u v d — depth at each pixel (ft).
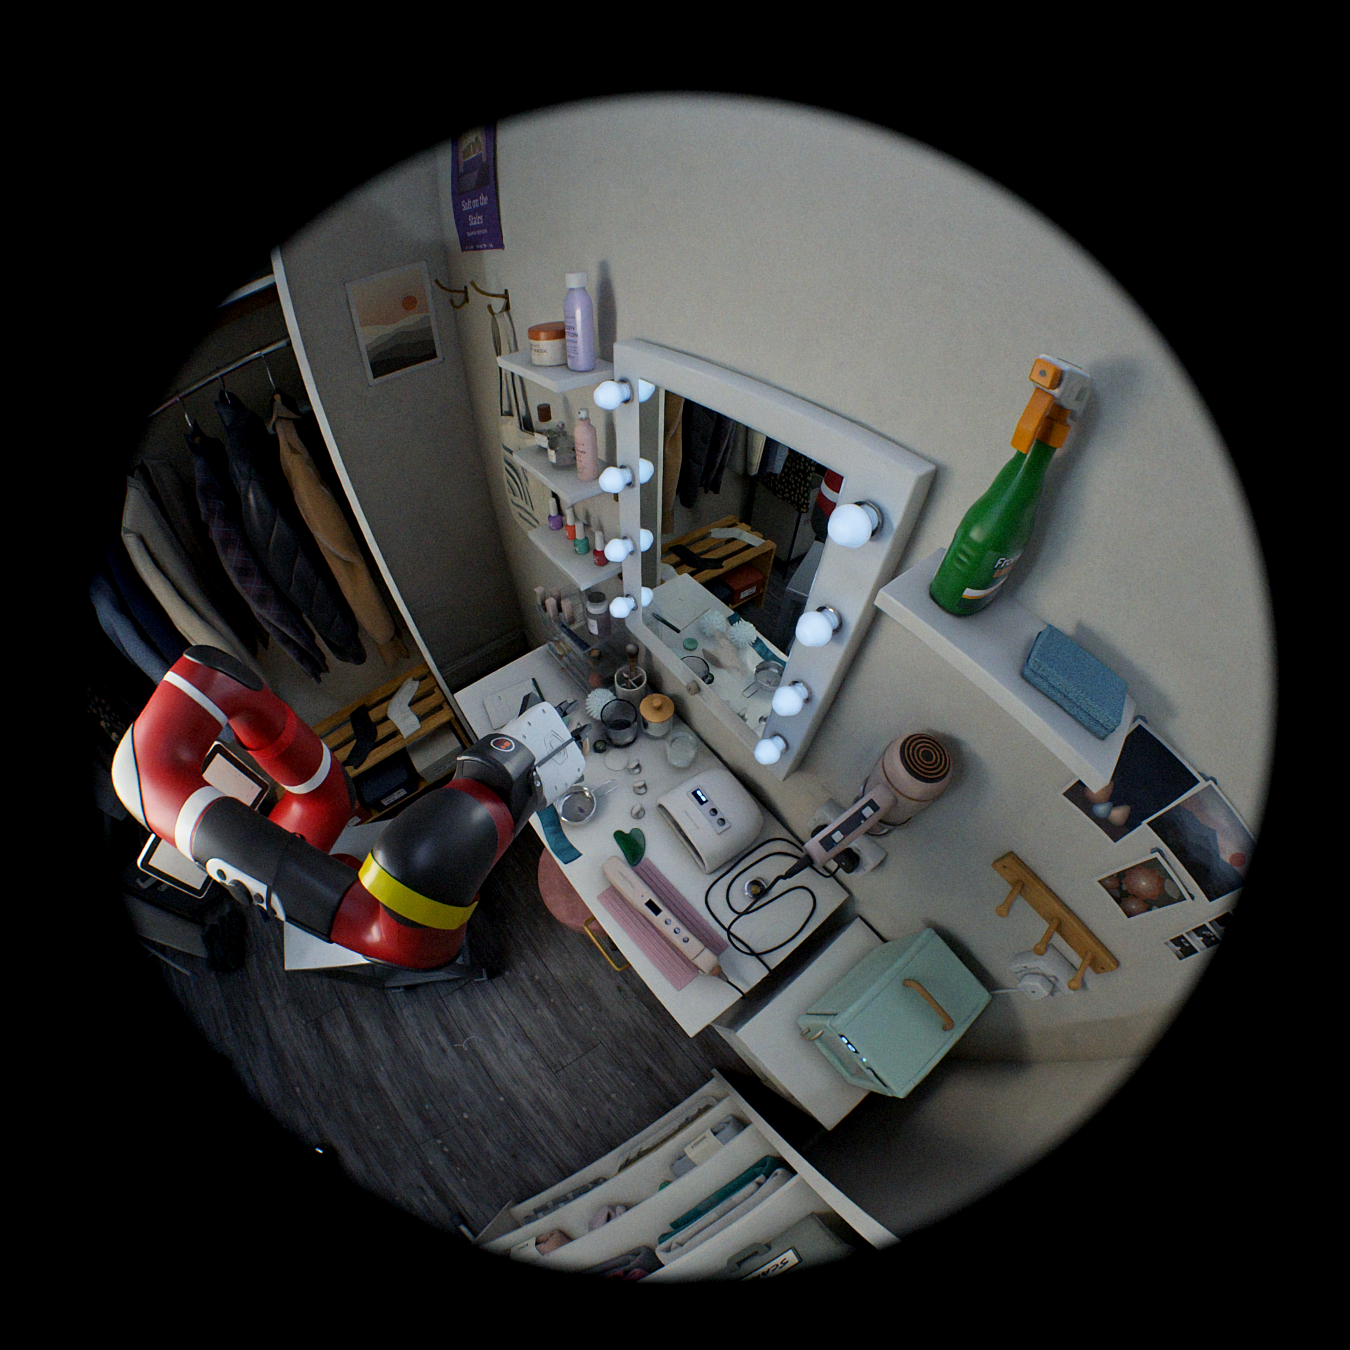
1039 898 1.664
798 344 1.435
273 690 4.837
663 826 3.363
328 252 2.391
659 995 2.661
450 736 5.594
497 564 6.149
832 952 2.978
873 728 2.183
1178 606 0.866
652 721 3.552
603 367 2.223
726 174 1.140
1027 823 1.638
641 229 1.576
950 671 1.666
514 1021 4.354
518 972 4.693
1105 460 0.875
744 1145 2.080
